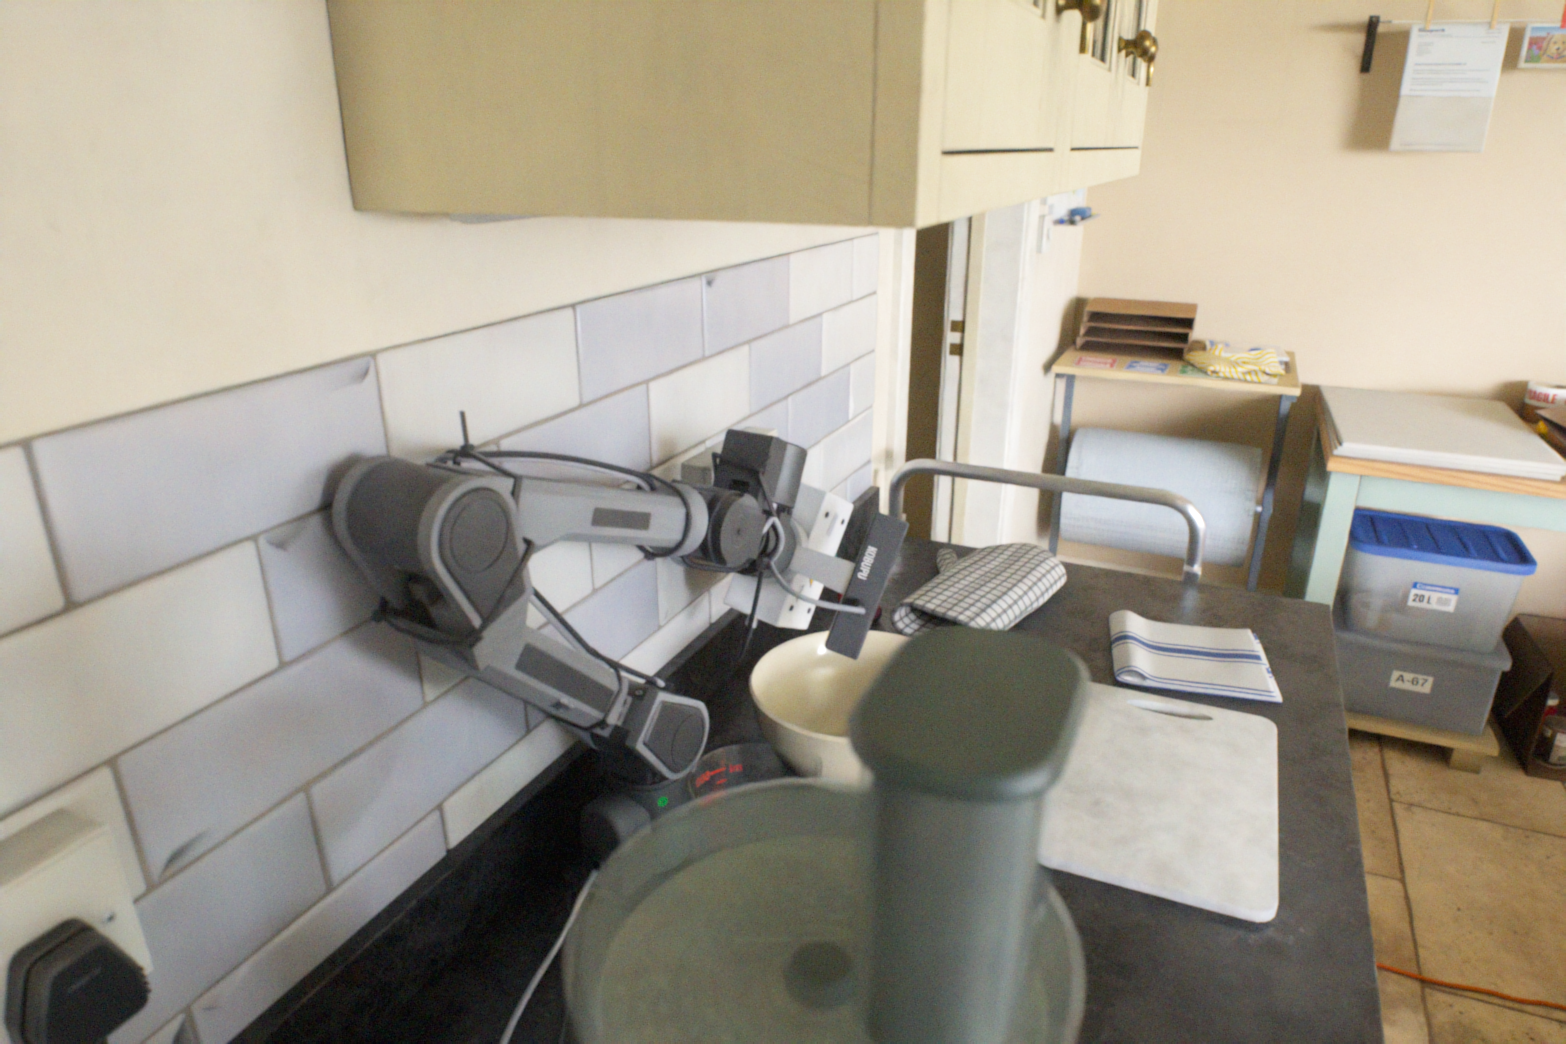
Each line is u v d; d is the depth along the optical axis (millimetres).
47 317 423
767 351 1079
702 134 459
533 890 778
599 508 644
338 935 626
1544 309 2590
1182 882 769
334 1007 611
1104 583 1320
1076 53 712
